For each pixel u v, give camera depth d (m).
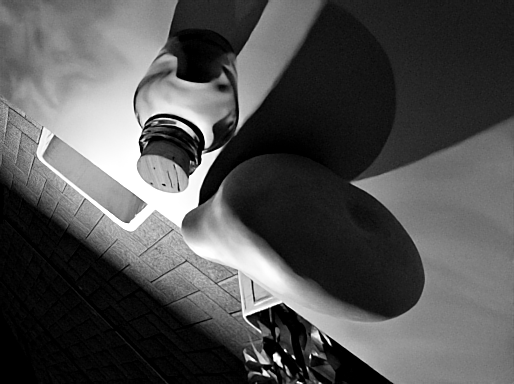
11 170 1.496
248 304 0.443
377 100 0.109
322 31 0.111
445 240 0.114
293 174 0.109
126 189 0.542
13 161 1.433
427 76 0.098
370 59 0.106
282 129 0.135
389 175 0.117
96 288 1.445
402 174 0.114
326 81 0.117
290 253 0.096
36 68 0.234
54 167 0.554
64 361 2.487
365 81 0.109
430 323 0.130
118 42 0.173
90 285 1.475
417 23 0.095
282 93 0.129
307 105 0.124
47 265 1.750
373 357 0.154
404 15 0.096
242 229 0.112
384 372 0.154
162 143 0.075
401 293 0.085
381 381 0.273
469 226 0.108
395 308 0.085
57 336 2.290
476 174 0.101
